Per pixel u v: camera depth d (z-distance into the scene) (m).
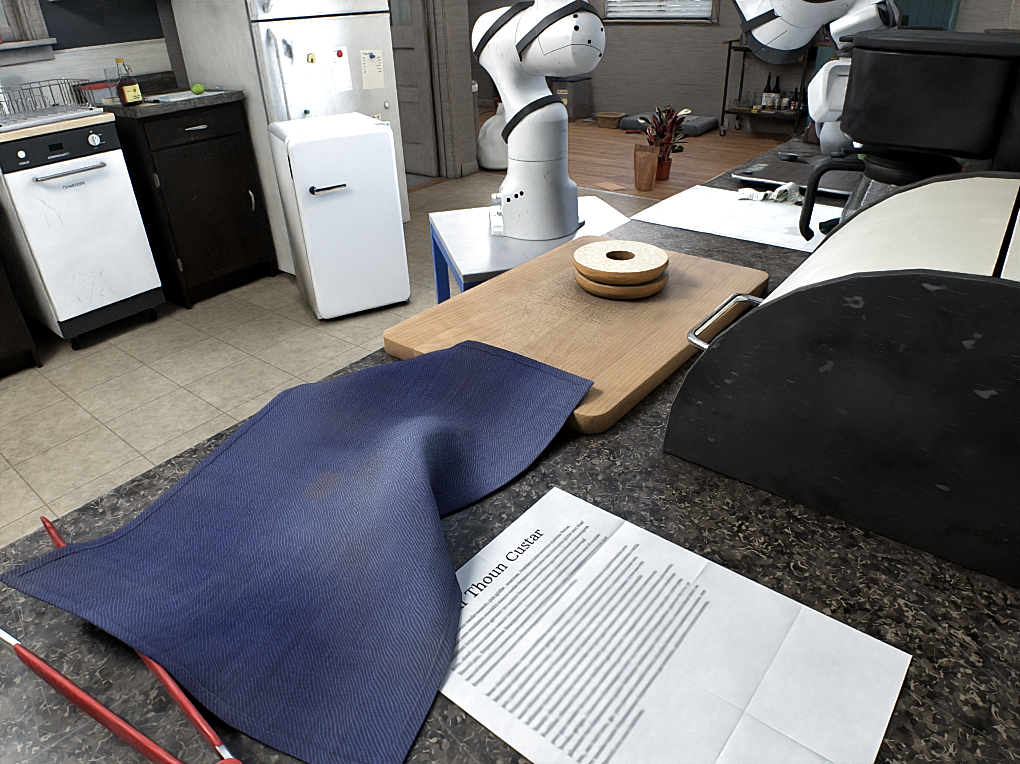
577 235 1.238
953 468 0.369
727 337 0.427
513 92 1.128
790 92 5.979
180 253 2.945
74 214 2.516
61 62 2.834
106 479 1.978
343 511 0.453
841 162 0.668
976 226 0.410
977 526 0.374
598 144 6.050
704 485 0.468
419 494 0.417
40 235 2.442
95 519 0.458
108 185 2.585
